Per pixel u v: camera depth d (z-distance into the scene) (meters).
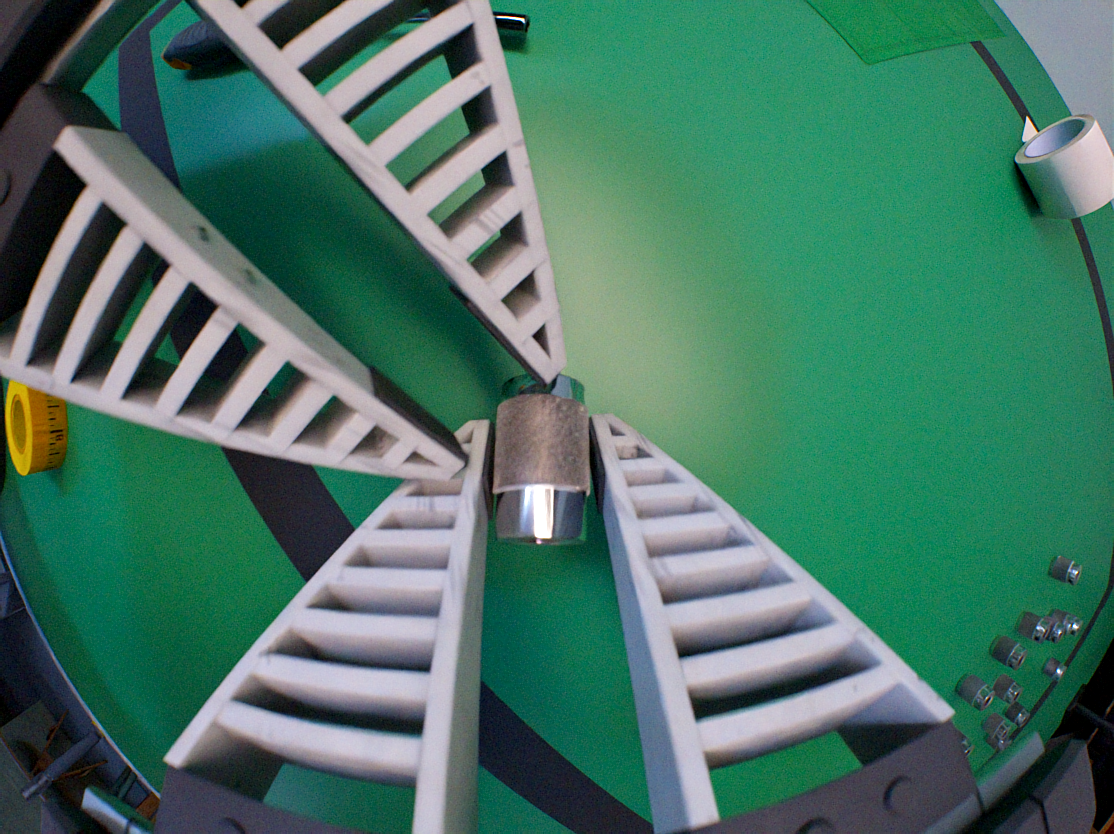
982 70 0.142
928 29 0.140
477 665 0.056
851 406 0.158
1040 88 0.139
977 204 0.151
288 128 0.148
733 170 0.151
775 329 0.155
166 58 0.118
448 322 0.155
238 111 0.146
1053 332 0.156
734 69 0.148
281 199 0.150
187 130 0.146
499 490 0.080
